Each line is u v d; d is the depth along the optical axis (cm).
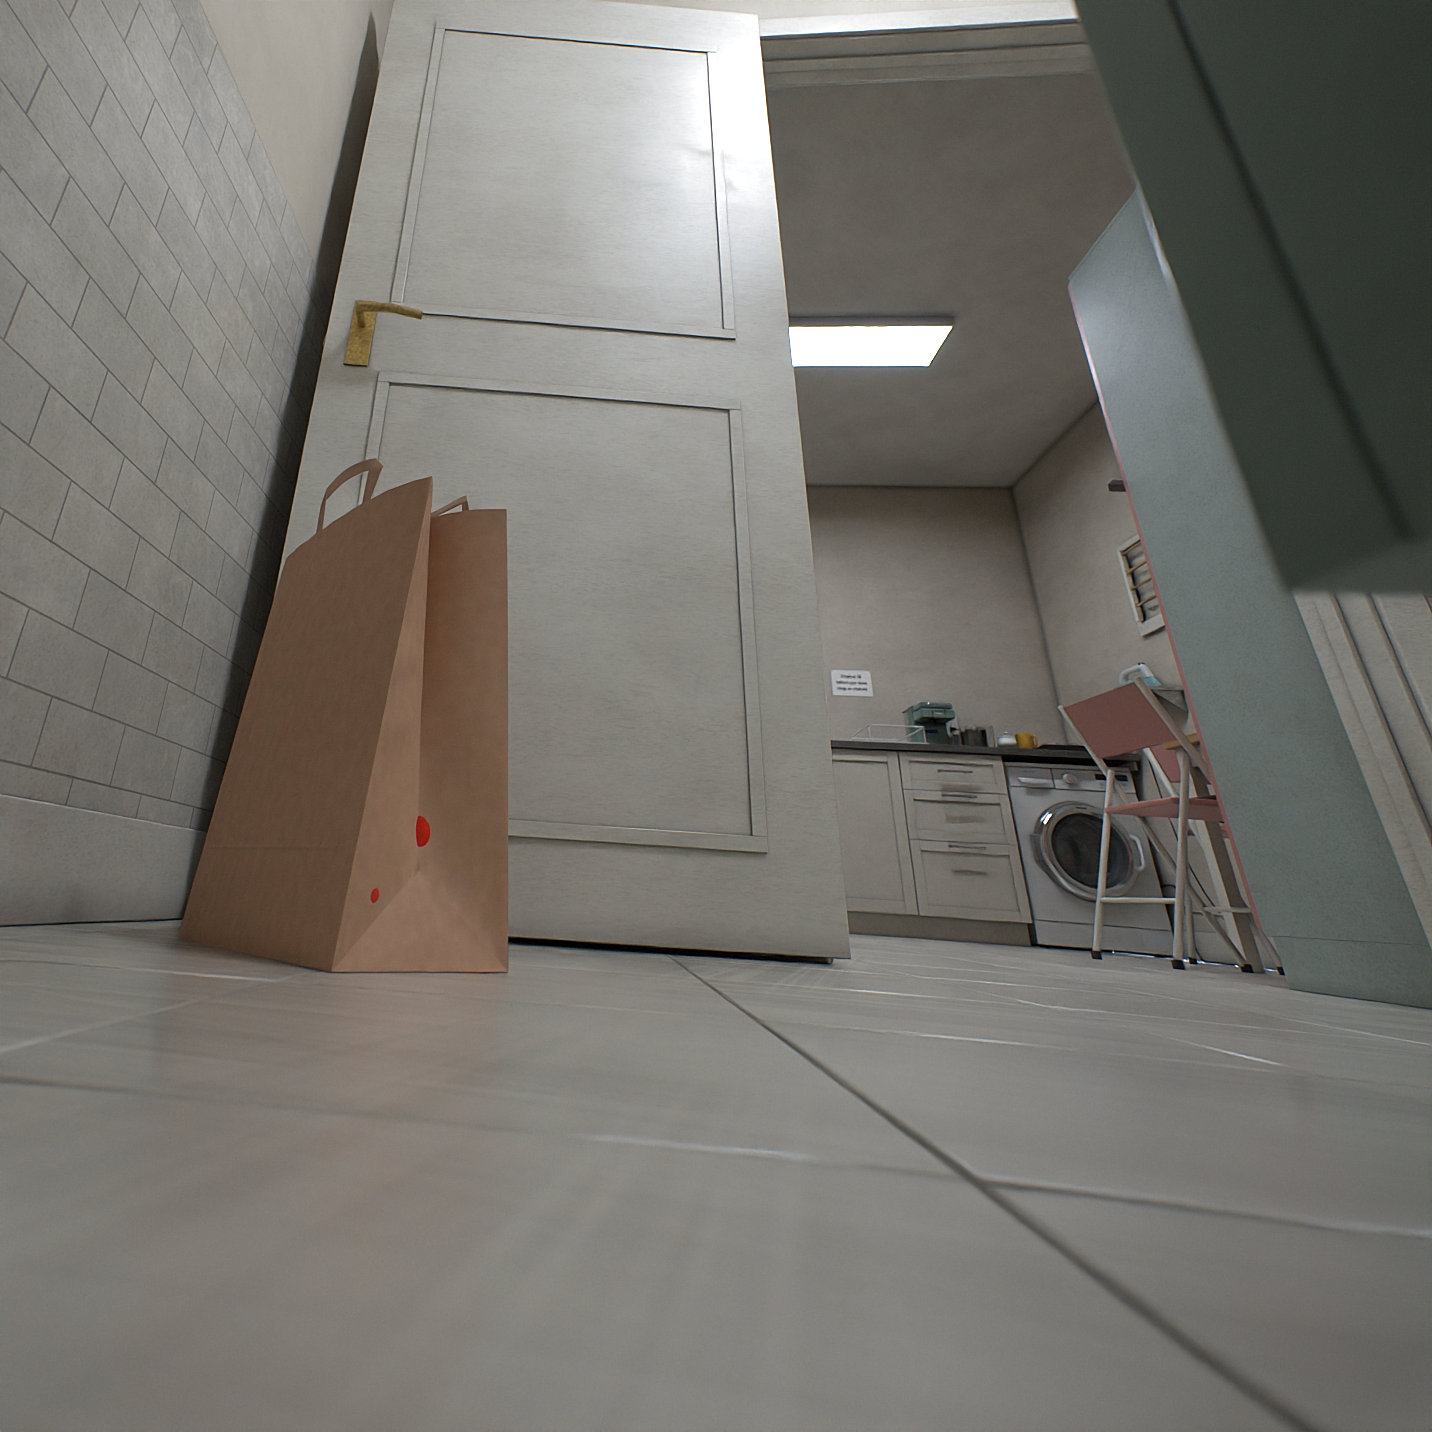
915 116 291.8
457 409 144.3
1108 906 379.4
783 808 118.6
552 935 110.2
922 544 521.0
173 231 108.7
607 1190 18.0
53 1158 17.8
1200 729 176.5
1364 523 9.6
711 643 128.5
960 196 322.6
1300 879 152.1
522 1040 35.9
